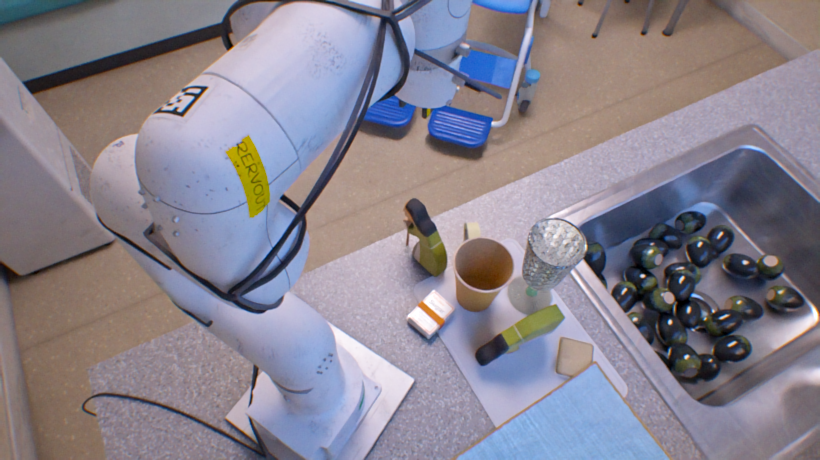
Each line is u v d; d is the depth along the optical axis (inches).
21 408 62.15
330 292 33.30
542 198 37.31
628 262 42.44
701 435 29.21
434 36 15.77
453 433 29.13
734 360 37.17
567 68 95.73
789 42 96.25
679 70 96.08
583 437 29.06
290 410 26.31
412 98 18.61
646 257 39.18
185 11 89.62
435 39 15.88
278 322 20.11
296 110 11.34
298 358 19.86
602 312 32.81
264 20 12.52
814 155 39.85
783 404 30.19
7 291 70.56
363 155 84.53
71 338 68.20
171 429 28.94
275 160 11.15
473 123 82.81
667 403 30.07
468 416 29.61
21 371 65.56
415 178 82.40
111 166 14.17
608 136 87.62
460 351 31.45
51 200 63.74
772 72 44.41
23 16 77.44
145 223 13.73
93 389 29.94
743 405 30.12
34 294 71.21
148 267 18.03
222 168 10.35
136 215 13.80
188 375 30.46
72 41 84.64
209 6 90.94
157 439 28.66
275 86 11.12
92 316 69.79
